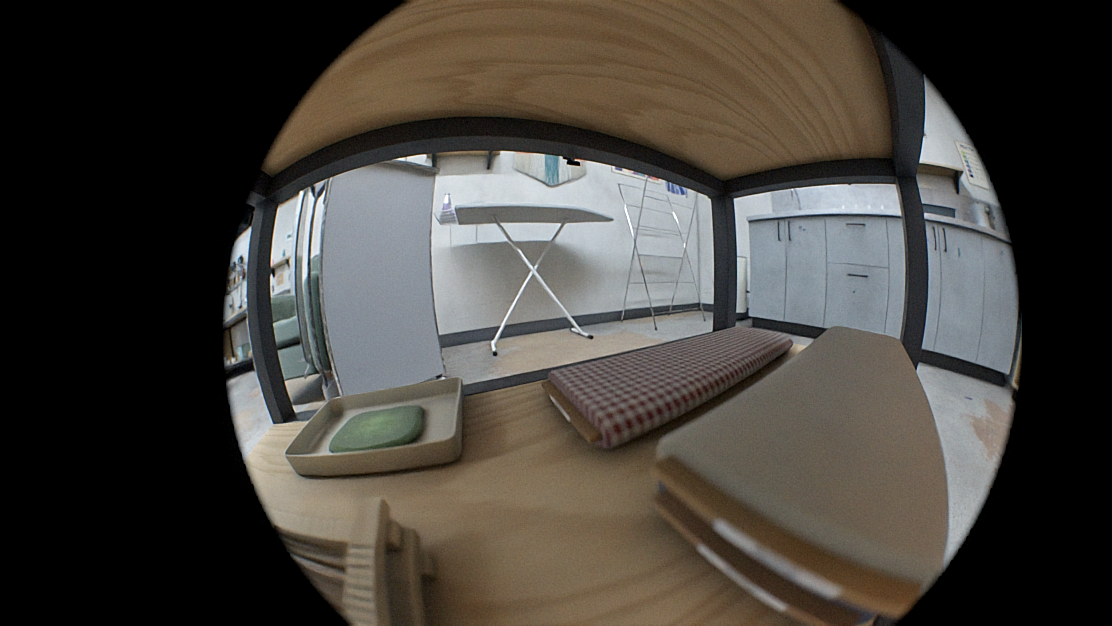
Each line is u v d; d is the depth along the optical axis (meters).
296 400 0.362
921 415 0.073
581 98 0.272
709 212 2.448
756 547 0.061
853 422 0.101
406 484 0.142
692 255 2.656
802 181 0.430
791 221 1.282
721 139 0.392
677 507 0.130
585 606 0.076
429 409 0.285
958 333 0.359
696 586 0.087
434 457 0.178
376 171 0.347
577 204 1.809
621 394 0.275
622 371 0.346
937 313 0.503
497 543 0.115
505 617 0.057
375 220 0.409
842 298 1.091
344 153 0.119
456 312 1.456
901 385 0.119
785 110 0.232
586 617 0.068
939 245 0.407
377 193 0.383
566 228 1.804
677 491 0.103
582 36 0.129
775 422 0.123
